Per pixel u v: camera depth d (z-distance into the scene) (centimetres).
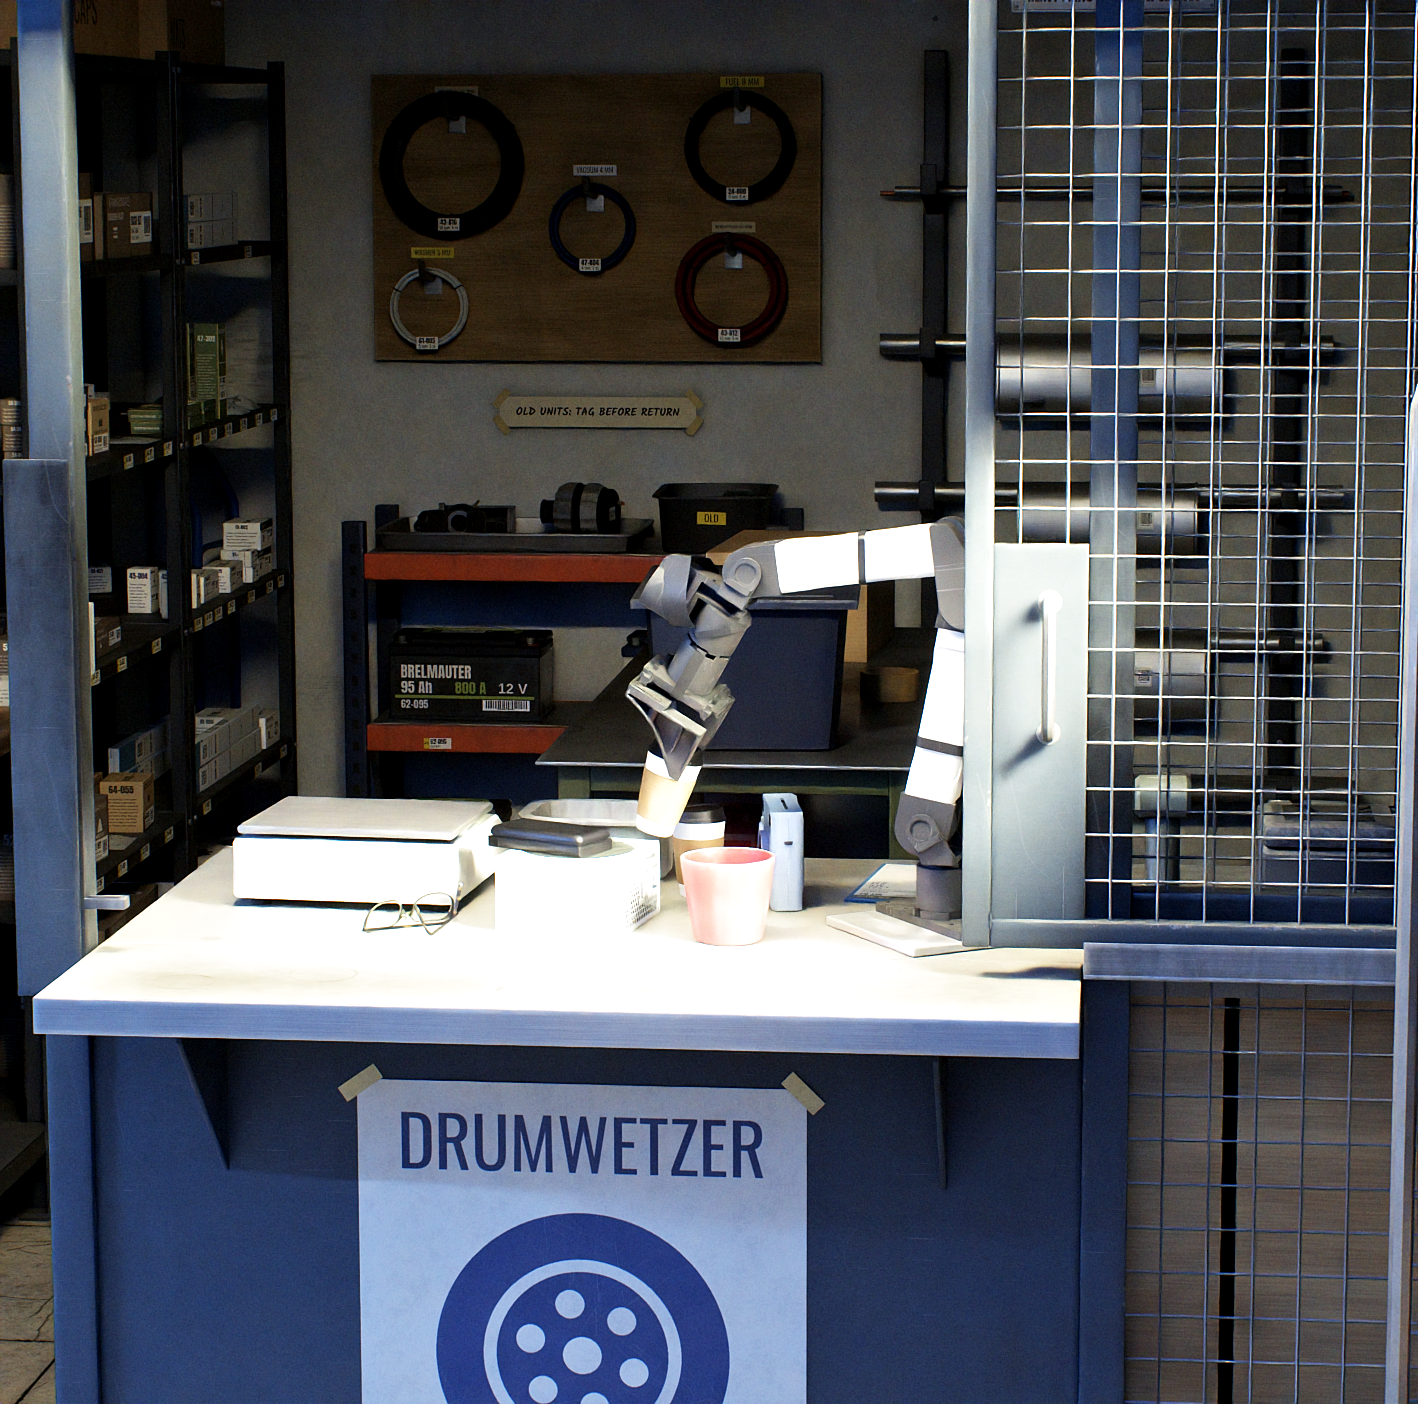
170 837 720.4
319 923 425.3
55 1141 413.9
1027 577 390.8
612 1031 382.8
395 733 832.6
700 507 823.3
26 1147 623.8
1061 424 851.9
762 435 859.5
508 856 420.2
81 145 811.6
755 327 842.7
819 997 388.1
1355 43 833.0
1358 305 841.1
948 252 849.1
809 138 844.0
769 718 573.9
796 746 574.6
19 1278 603.9
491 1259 411.6
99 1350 417.9
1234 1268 407.6
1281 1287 407.4
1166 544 837.5
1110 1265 403.2
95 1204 415.4
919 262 850.1
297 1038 386.5
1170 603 389.9
